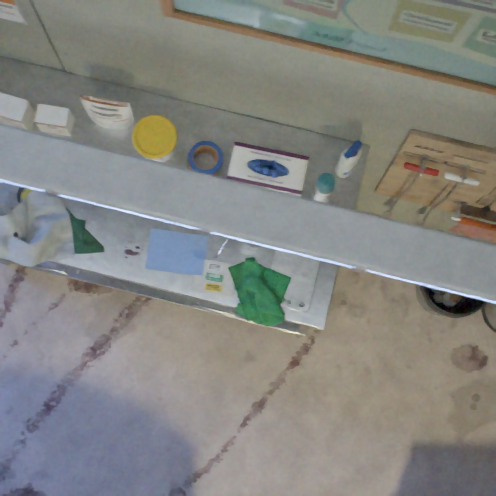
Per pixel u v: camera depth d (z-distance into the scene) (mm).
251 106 3230
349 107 3006
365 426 4488
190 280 3680
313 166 3310
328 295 3675
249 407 4498
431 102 2796
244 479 4447
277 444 4473
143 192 2045
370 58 2544
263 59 2791
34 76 3351
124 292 4576
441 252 2030
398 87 2746
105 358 4527
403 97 2812
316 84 2882
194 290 3662
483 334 4558
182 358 4530
